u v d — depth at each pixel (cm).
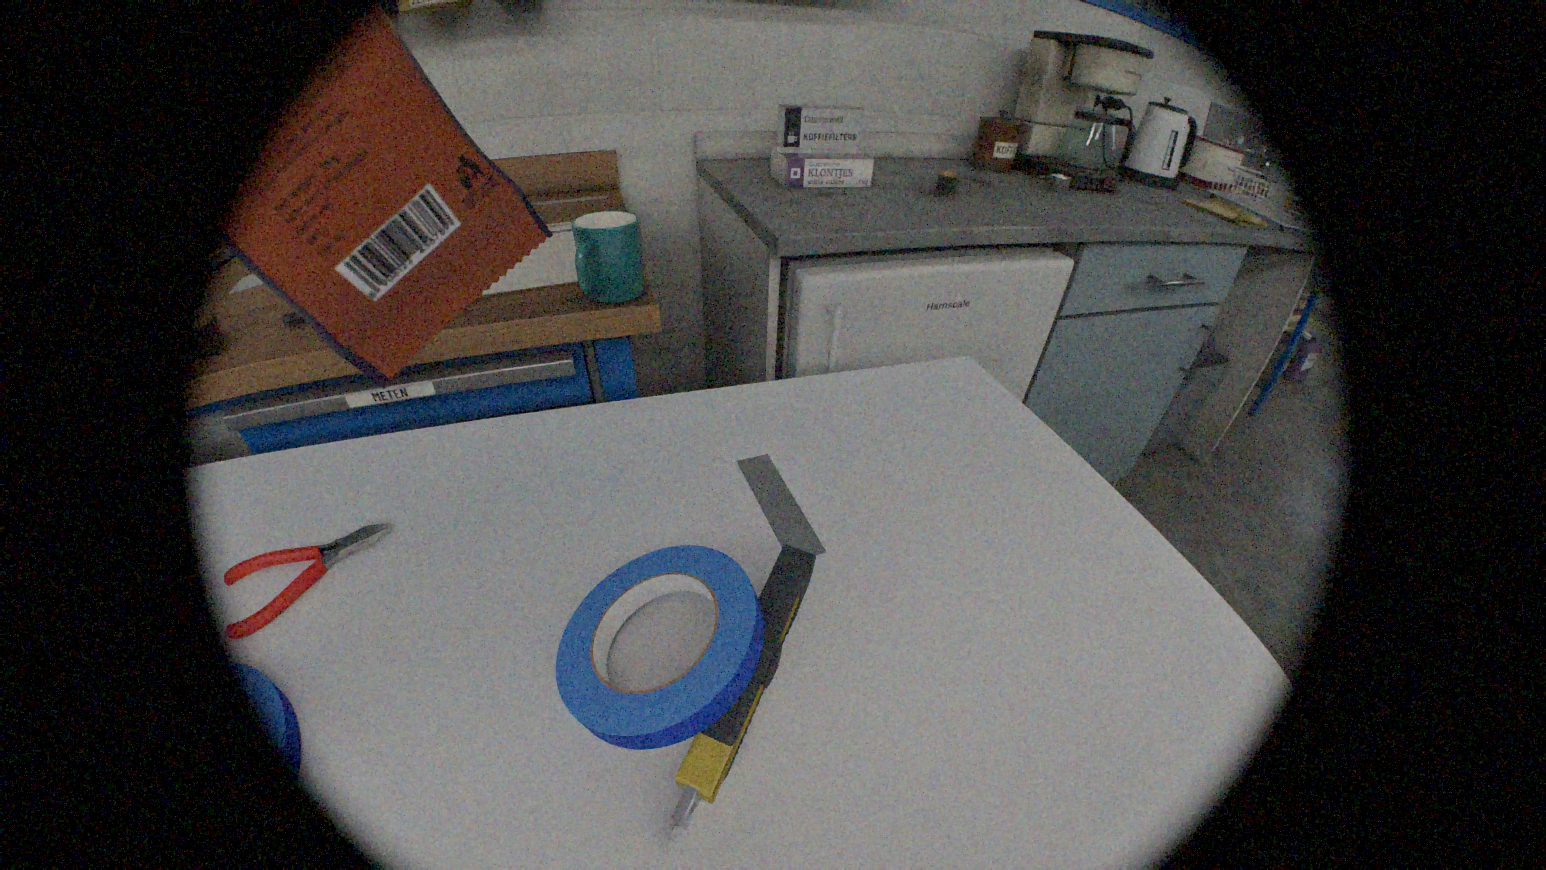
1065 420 122.1
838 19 105.1
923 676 30.9
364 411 62.8
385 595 33.5
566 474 44.0
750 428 50.0
